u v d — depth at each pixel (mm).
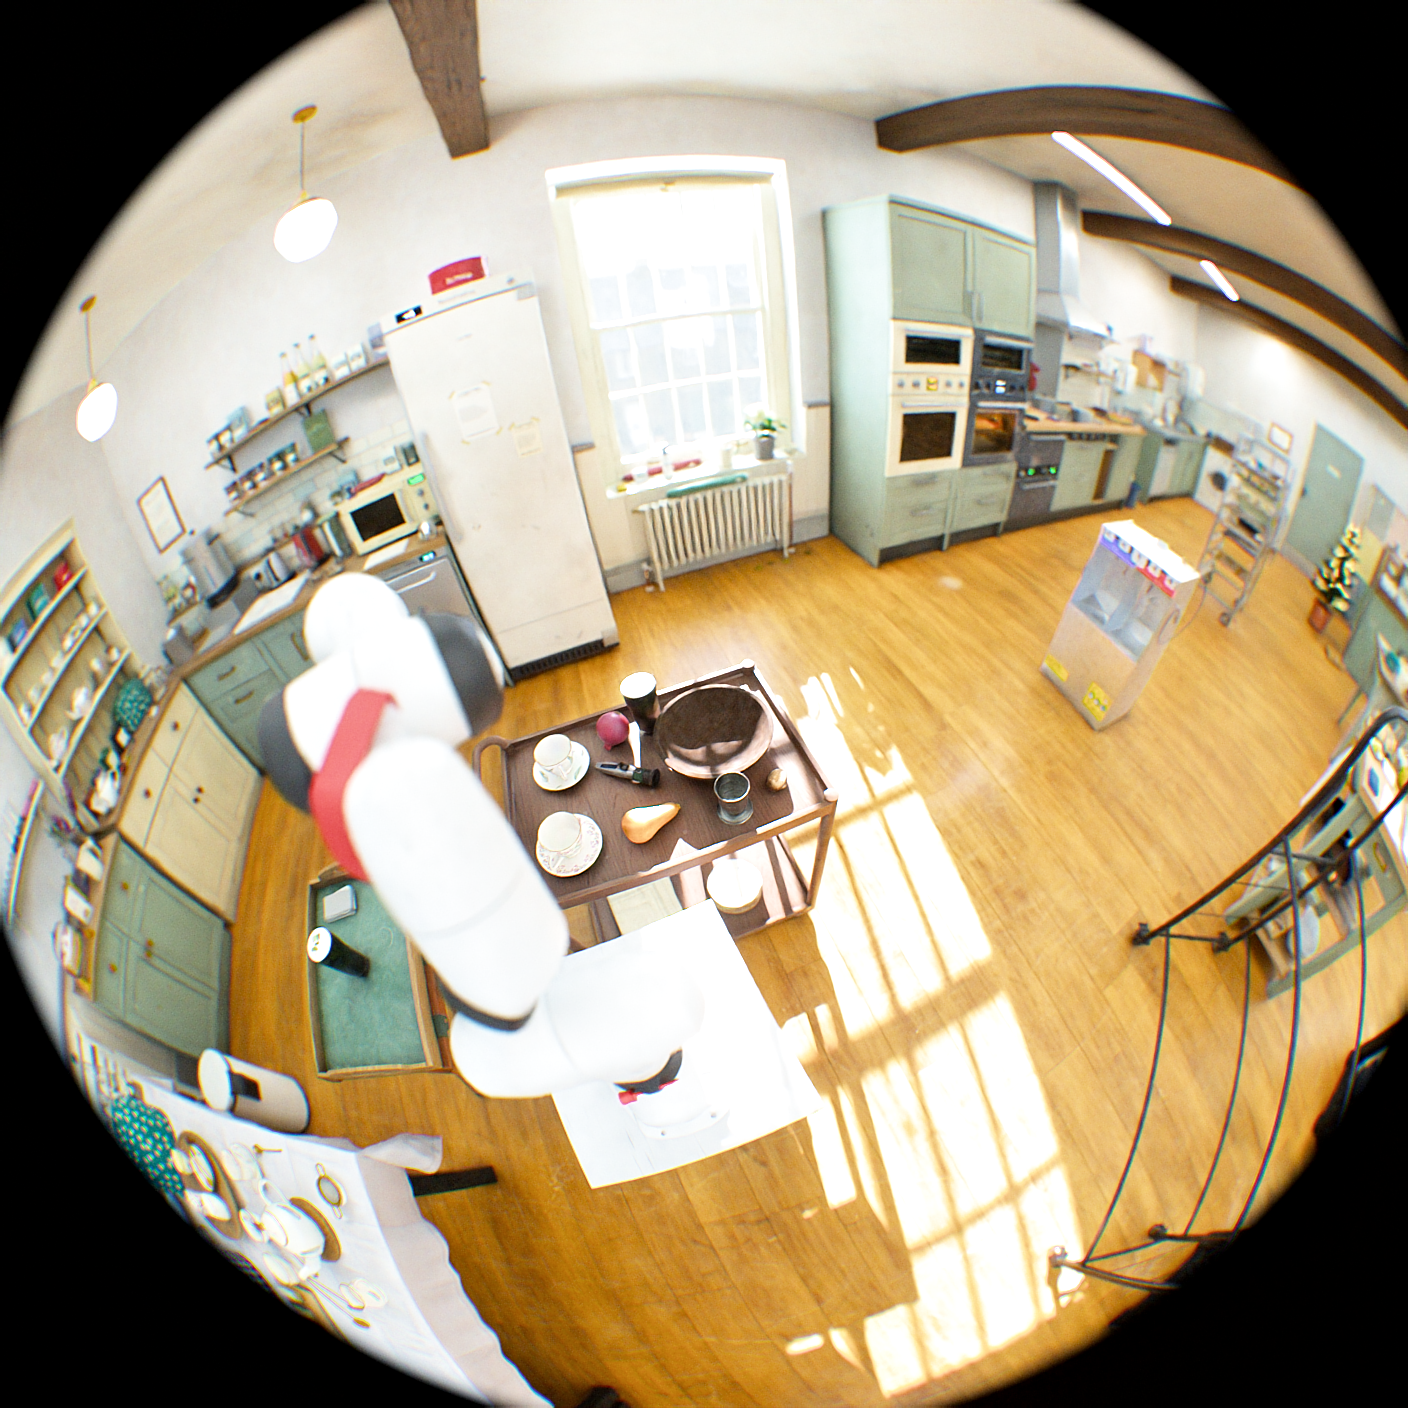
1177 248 1214
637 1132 473
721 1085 522
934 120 1018
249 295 904
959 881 1422
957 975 1189
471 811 262
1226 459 3151
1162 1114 558
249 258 752
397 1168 428
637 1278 525
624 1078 382
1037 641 2239
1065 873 1349
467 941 242
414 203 1078
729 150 1381
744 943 1373
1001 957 1196
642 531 2714
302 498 1761
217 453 1254
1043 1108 782
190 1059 584
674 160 1406
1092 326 2151
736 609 2642
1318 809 647
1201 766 1493
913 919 1355
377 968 693
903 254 1557
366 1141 738
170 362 786
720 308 2203
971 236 1510
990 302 1814
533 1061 283
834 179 1596
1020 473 2704
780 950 1344
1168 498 3818
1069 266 1947
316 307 1193
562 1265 535
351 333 1388
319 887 813
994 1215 547
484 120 748
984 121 818
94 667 781
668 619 2634
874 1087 980
